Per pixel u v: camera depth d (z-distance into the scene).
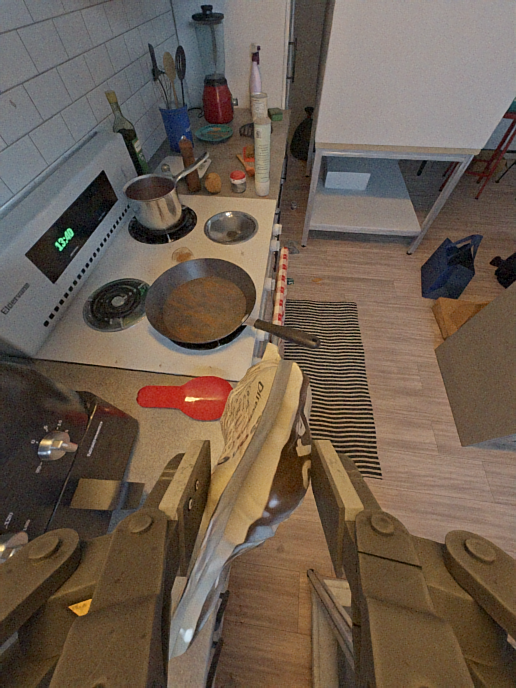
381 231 2.001
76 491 0.342
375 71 1.260
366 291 1.928
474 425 1.264
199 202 0.971
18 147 0.617
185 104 1.118
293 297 1.905
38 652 0.051
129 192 0.821
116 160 0.834
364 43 1.188
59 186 0.661
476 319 1.318
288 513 0.092
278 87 1.425
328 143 1.541
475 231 2.301
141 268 0.779
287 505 0.090
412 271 2.037
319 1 2.254
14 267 0.552
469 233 2.287
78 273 0.725
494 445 1.337
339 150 1.573
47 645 0.051
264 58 1.337
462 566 0.052
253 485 0.089
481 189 2.504
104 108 0.875
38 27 0.636
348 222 2.013
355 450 1.327
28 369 0.301
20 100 0.611
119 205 0.870
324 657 0.852
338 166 2.230
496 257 2.045
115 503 0.342
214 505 0.091
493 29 1.109
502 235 2.266
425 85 1.278
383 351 1.648
